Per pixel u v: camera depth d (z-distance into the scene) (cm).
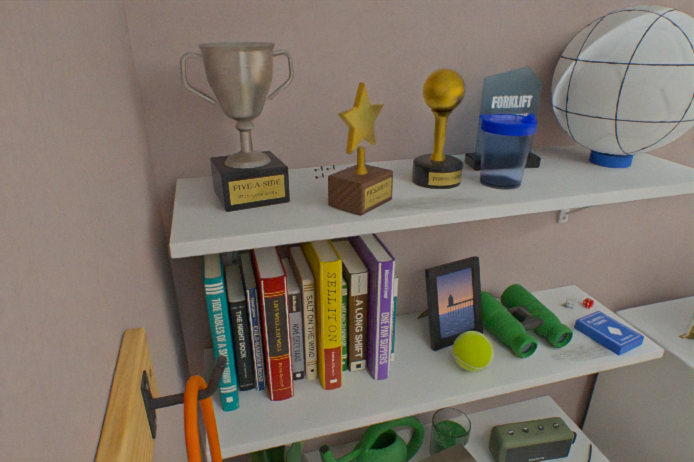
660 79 62.4
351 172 60.0
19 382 19.4
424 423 109.4
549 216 94.4
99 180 36.7
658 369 98.1
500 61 78.0
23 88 23.7
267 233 53.9
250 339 76.4
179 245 51.6
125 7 60.7
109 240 37.6
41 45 27.1
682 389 93.3
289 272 75.9
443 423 102.8
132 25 61.7
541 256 98.2
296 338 73.9
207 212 59.3
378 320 72.4
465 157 77.2
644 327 101.6
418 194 64.9
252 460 82.4
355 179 57.5
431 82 62.5
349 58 71.1
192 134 69.3
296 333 73.5
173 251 51.7
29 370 20.4
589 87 67.1
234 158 60.3
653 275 110.4
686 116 65.0
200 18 63.6
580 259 101.7
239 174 57.9
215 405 72.6
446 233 89.2
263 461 81.6
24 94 23.7
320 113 73.3
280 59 68.5
